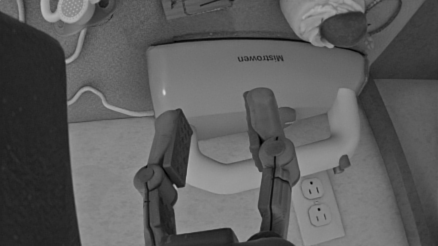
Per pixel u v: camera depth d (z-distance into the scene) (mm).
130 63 348
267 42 343
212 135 366
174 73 309
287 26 344
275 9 317
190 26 318
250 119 134
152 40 324
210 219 419
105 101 349
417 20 430
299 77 342
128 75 366
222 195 437
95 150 427
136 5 278
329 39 278
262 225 104
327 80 356
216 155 461
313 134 511
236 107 326
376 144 532
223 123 345
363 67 392
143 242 388
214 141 470
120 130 447
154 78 305
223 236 90
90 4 223
